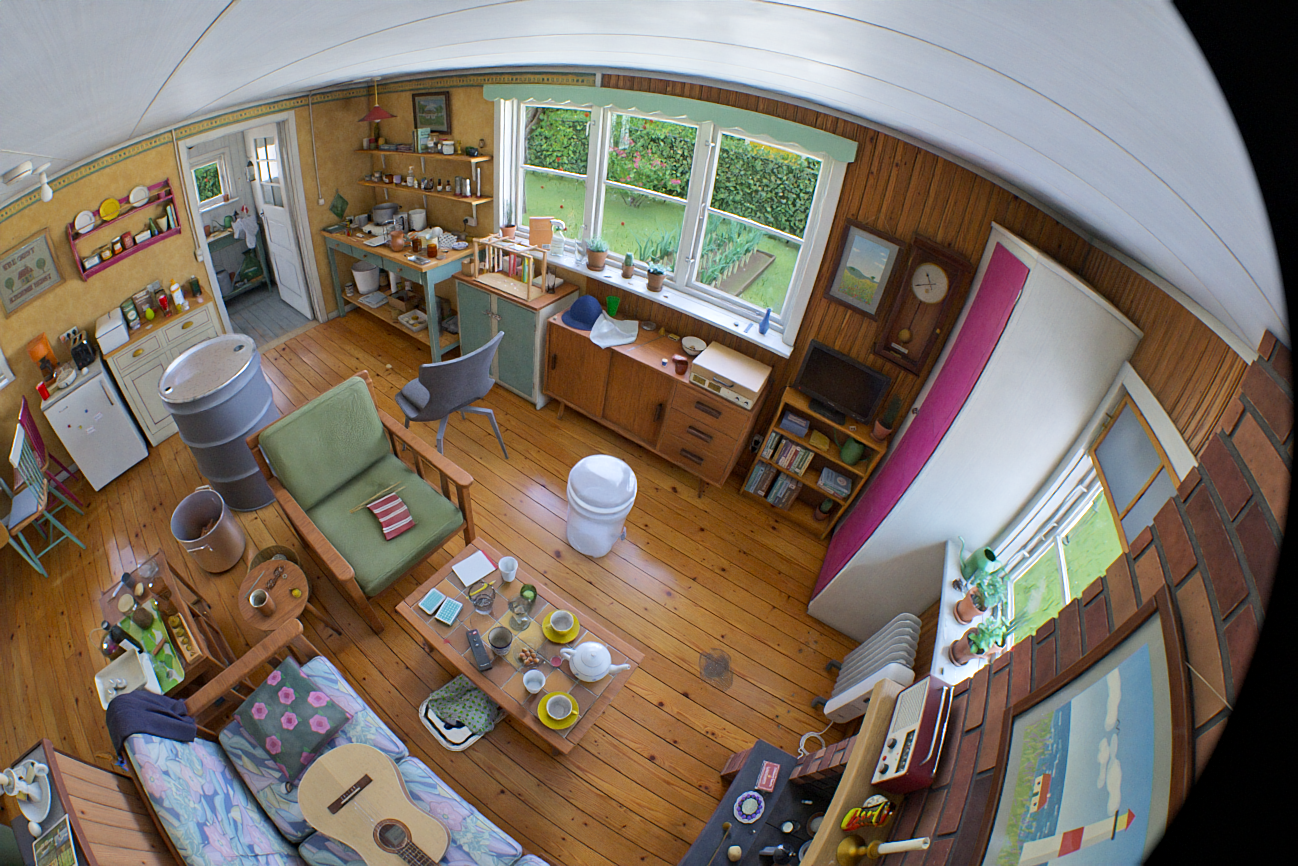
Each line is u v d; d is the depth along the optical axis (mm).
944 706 576
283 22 414
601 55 1287
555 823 1265
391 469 2132
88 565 1764
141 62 328
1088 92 99
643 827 1242
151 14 192
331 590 2007
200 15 258
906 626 1301
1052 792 173
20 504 1465
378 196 3766
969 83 276
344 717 1158
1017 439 962
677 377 2235
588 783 1402
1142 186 136
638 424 2606
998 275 1010
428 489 2062
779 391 2243
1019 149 424
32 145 419
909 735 582
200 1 219
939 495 1262
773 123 1545
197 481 2427
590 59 1499
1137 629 178
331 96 2901
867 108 964
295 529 2059
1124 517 462
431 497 2025
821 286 1865
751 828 993
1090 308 621
